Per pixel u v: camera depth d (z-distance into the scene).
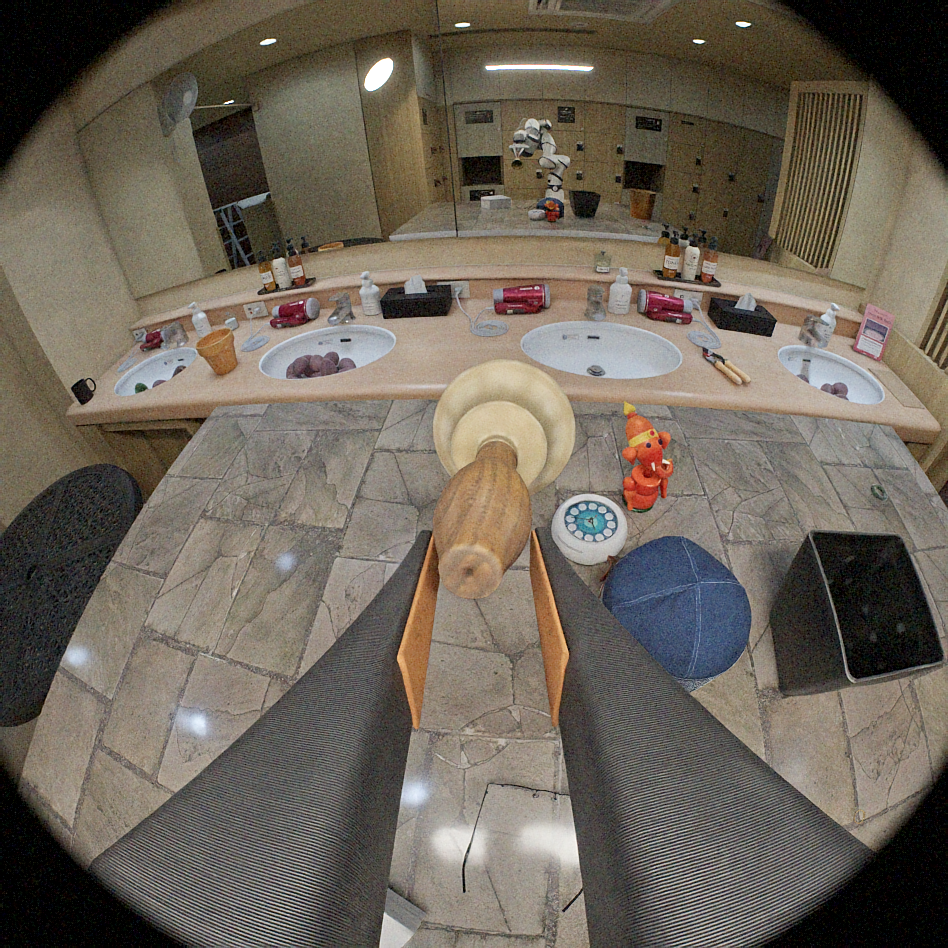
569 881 0.267
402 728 0.057
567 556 0.538
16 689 0.508
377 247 1.398
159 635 0.483
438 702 0.429
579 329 1.268
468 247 1.375
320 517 0.644
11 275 0.806
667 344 1.145
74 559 0.820
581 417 0.782
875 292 1.103
